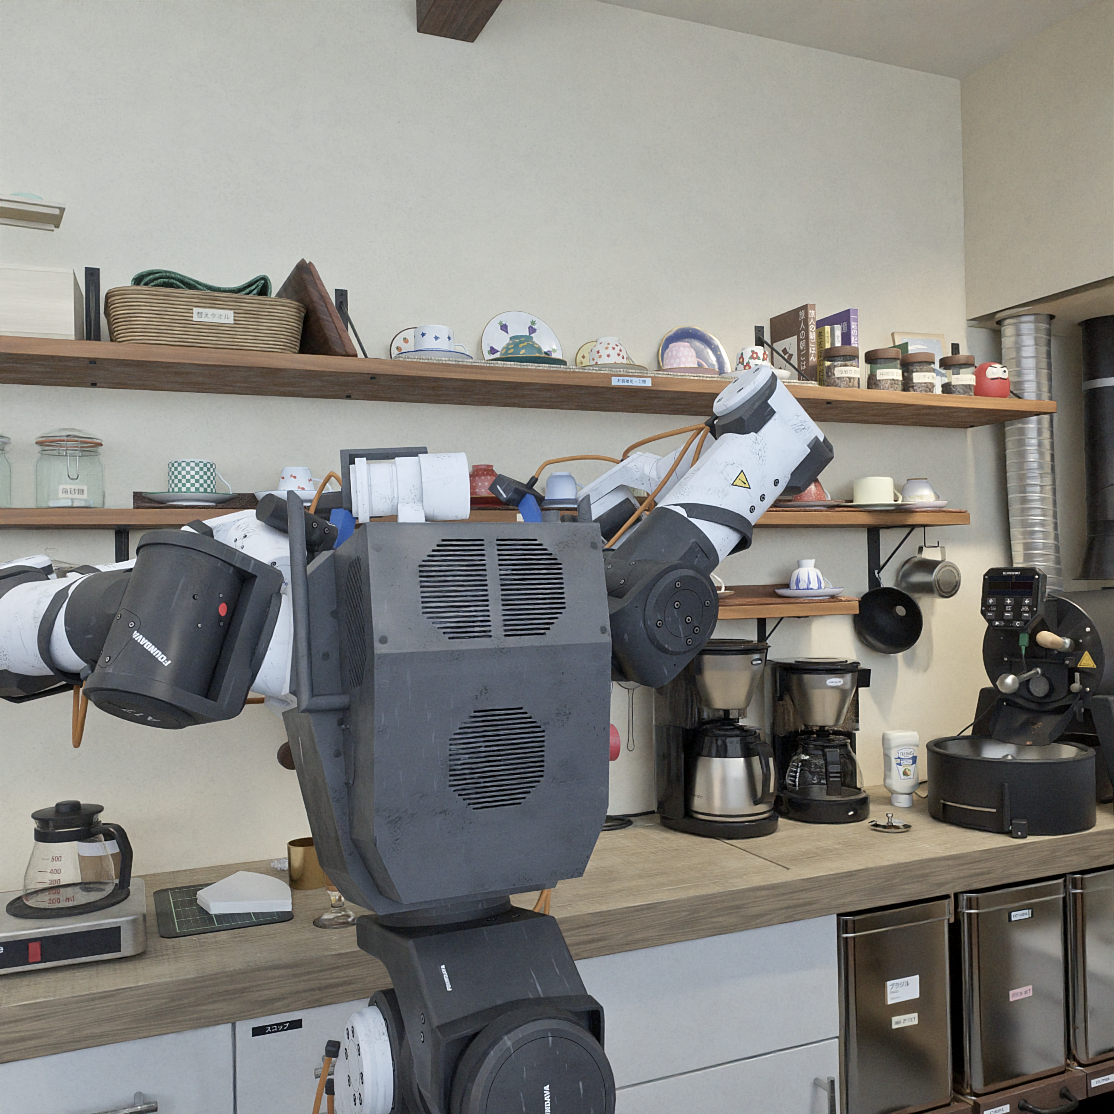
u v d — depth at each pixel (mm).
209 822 1757
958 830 1892
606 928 1490
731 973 1593
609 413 2064
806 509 2058
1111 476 2349
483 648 814
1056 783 1842
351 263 1868
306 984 1325
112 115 1718
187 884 1652
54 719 1668
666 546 1062
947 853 1743
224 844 1766
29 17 1672
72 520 1543
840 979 1688
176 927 1442
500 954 840
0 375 1581
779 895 1606
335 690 875
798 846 1805
